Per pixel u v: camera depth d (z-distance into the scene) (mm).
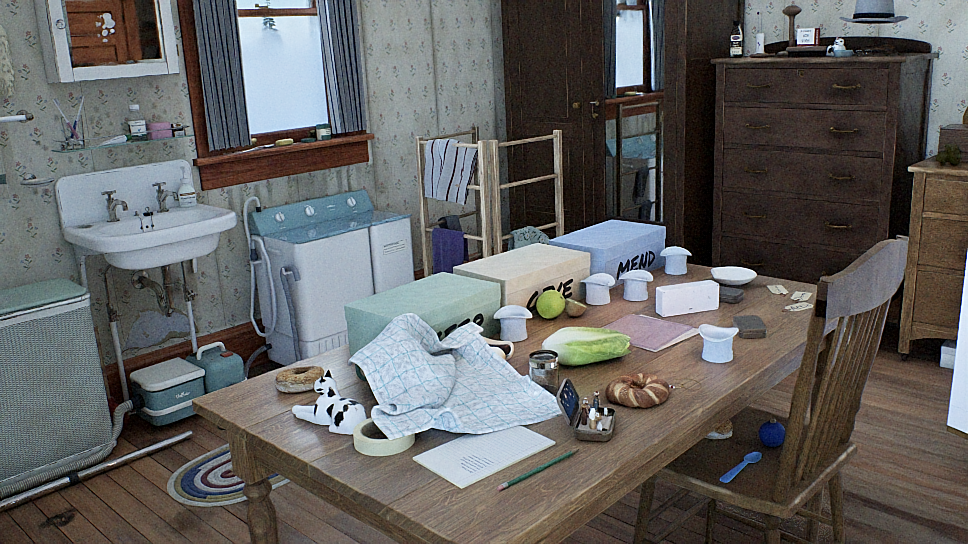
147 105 3276
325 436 1434
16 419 2755
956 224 3212
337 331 3631
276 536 1692
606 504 1397
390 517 1209
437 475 1288
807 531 2213
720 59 3758
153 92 3285
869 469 2660
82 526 2549
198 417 3292
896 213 3507
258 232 3602
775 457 1871
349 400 1465
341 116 3907
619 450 1337
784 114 3627
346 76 3881
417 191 4398
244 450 1597
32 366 2767
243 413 1540
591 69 4161
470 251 4766
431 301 1773
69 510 2644
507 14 4453
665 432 1389
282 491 2711
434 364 1581
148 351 3437
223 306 3664
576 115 4291
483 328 1858
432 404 1487
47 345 2792
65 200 3074
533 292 1979
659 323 1899
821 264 3666
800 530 2358
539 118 4474
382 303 1776
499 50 4686
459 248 3623
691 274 2278
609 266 2165
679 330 1848
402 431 1378
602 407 1449
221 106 3433
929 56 3432
